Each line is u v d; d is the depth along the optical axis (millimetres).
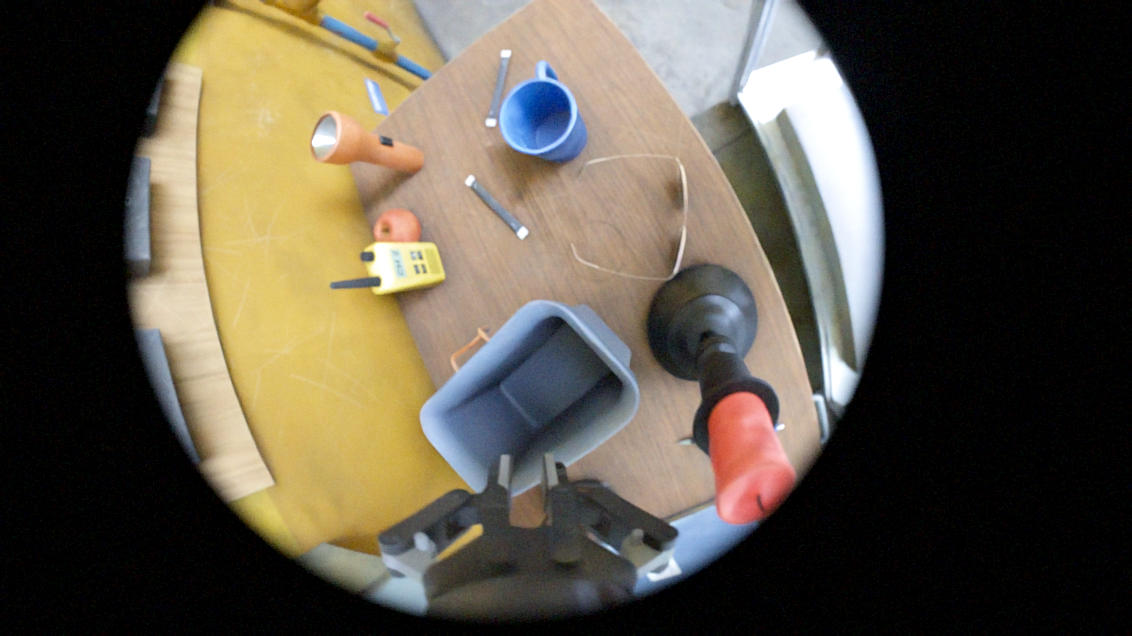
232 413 235
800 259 884
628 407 260
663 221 377
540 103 400
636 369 386
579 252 419
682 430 356
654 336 360
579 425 305
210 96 365
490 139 471
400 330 515
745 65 700
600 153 408
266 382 298
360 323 457
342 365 396
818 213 723
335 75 679
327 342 395
